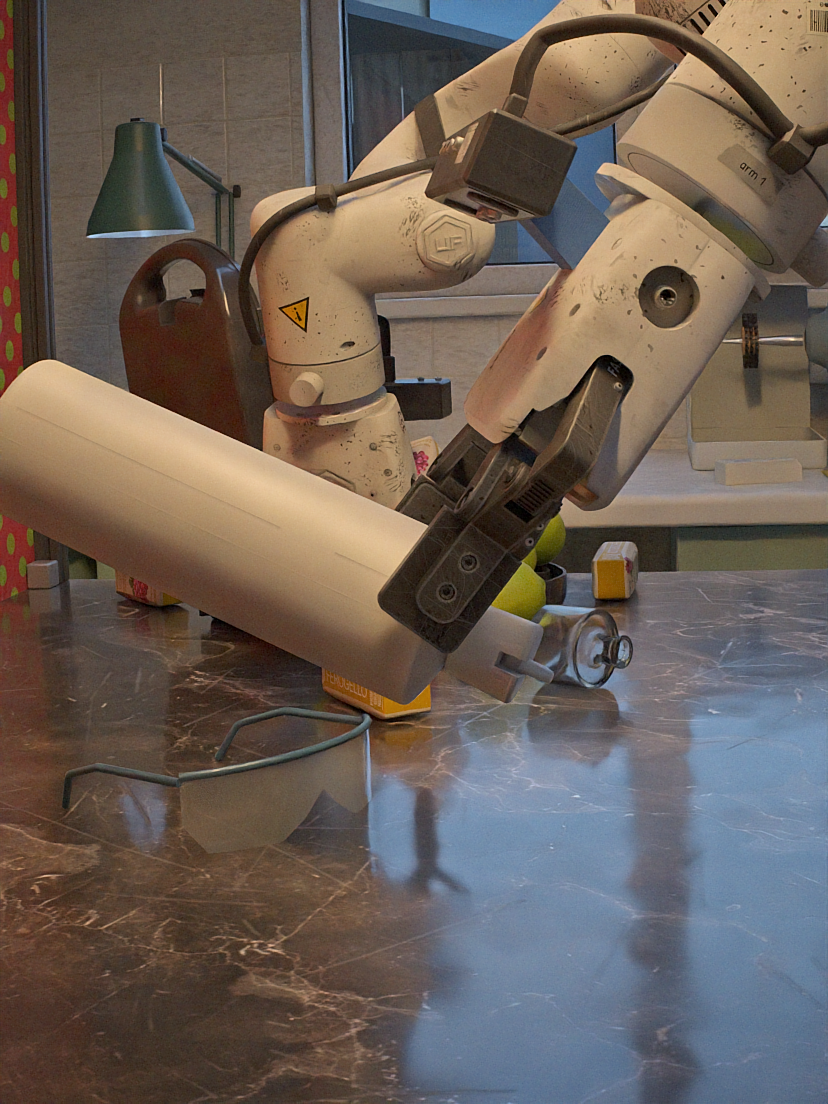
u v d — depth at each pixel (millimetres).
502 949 715
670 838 856
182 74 2578
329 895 791
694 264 524
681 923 734
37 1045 621
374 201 1011
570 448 496
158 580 579
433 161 1035
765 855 820
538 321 555
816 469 2197
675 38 528
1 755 1064
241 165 2589
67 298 2661
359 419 1063
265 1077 594
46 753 1068
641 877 799
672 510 1964
